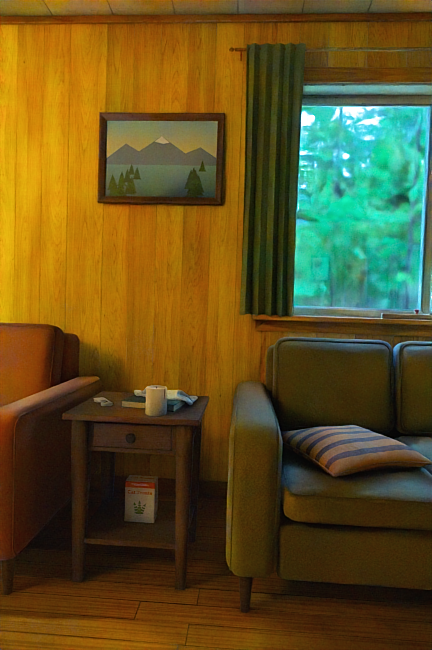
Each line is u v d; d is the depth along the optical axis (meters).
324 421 1.799
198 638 1.229
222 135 2.094
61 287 2.191
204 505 2.069
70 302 2.191
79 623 1.271
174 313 2.160
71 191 2.171
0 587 1.420
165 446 1.429
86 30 2.140
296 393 1.816
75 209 2.173
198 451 1.715
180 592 1.425
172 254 2.151
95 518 1.597
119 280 2.172
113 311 2.179
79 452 1.433
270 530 1.262
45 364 1.878
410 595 1.449
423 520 1.220
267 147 2.023
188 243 2.144
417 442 1.721
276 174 2.018
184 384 2.169
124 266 2.168
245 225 2.042
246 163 2.040
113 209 2.162
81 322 2.191
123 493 2.172
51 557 1.599
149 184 2.141
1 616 1.289
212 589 1.448
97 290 2.180
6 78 2.172
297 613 1.344
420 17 2.024
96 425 1.441
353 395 1.806
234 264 2.134
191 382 2.167
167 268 2.155
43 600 1.365
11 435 1.306
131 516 1.580
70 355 1.996
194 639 1.225
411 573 1.257
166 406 1.445
